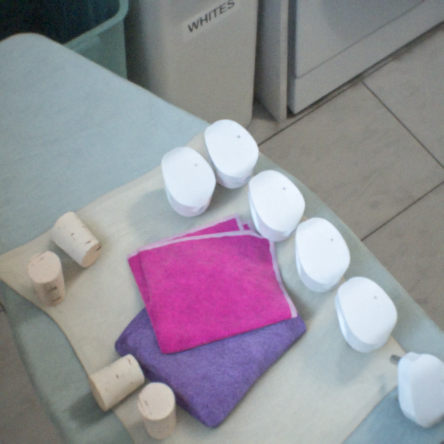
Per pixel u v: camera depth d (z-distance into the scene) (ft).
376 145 7.470
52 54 4.062
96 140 3.831
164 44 6.379
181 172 3.524
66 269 3.541
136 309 3.450
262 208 3.440
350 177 7.330
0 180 3.750
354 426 3.210
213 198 3.675
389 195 7.240
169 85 6.671
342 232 3.589
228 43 6.780
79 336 3.404
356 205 7.205
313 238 3.361
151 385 3.142
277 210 3.446
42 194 3.712
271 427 3.221
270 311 3.328
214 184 3.527
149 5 6.115
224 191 3.685
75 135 3.846
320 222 3.388
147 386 3.141
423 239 7.044
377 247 7.022
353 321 3.210
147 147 3.806
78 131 3.856
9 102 3.941
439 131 7.521
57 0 6.951
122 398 3.245
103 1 6.200
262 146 7.495
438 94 7.702
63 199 3.697
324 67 7.418
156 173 3.735
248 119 7.515
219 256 3.483
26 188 3.728
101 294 3.485
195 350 3.304
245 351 3.275
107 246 3.584
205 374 3.252
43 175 3.755
